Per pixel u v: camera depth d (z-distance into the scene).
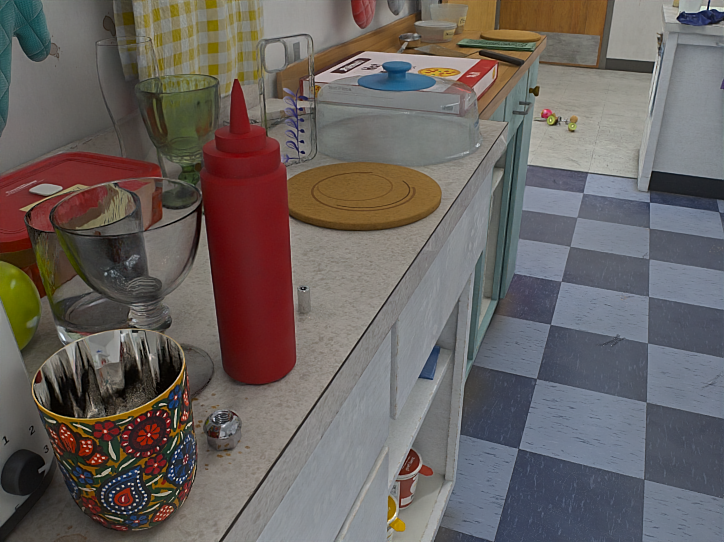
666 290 2.340
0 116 0.602
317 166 0.869
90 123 0.811
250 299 0.434
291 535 0.493
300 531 0.510
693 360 1.973
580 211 2.958
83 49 0.778
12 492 0.337
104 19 0.801
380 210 0.716
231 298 0.436
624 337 2.086
